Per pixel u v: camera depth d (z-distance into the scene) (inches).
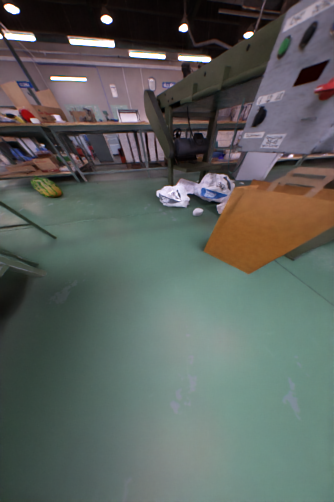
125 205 49.19
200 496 8.76
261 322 16.88
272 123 15.56
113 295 20.42
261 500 8.61
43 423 11.22
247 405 11.68
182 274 23.24
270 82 14.14
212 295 19.97
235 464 9.58
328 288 20.37
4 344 15.76
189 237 31.98
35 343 15.75
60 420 11.32
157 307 18.76
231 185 41.42
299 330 16.07
